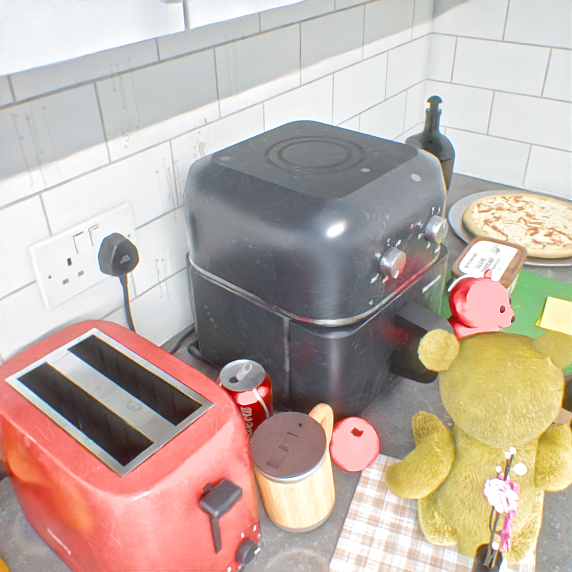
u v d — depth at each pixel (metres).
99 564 0.531
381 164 0.702
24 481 0.577
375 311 0.691
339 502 0.684
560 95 1.236
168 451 0.507
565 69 1.208
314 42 1.002
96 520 0.489
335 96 1.106
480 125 1.365
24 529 0.663
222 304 0.765
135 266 0.786
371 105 1.225
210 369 0.875
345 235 0.619
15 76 0.613
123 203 0.775
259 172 0.690
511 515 0.442
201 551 0.539
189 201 0.723
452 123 1.403
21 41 0.288
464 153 1.418
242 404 0.682
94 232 0.738
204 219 0.709
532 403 0.486
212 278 0.752
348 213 0.622
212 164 0.716
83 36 0.314
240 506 0.568
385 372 0.777
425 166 0.715
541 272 1.073
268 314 0.709
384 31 1.174
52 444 0.515
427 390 0.831
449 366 0.523
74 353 0.630
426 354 0.524
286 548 0.638
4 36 0.281
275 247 0.647
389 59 1.225
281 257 0.647
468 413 0.508
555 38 1.194
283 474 0.585
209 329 0.812
